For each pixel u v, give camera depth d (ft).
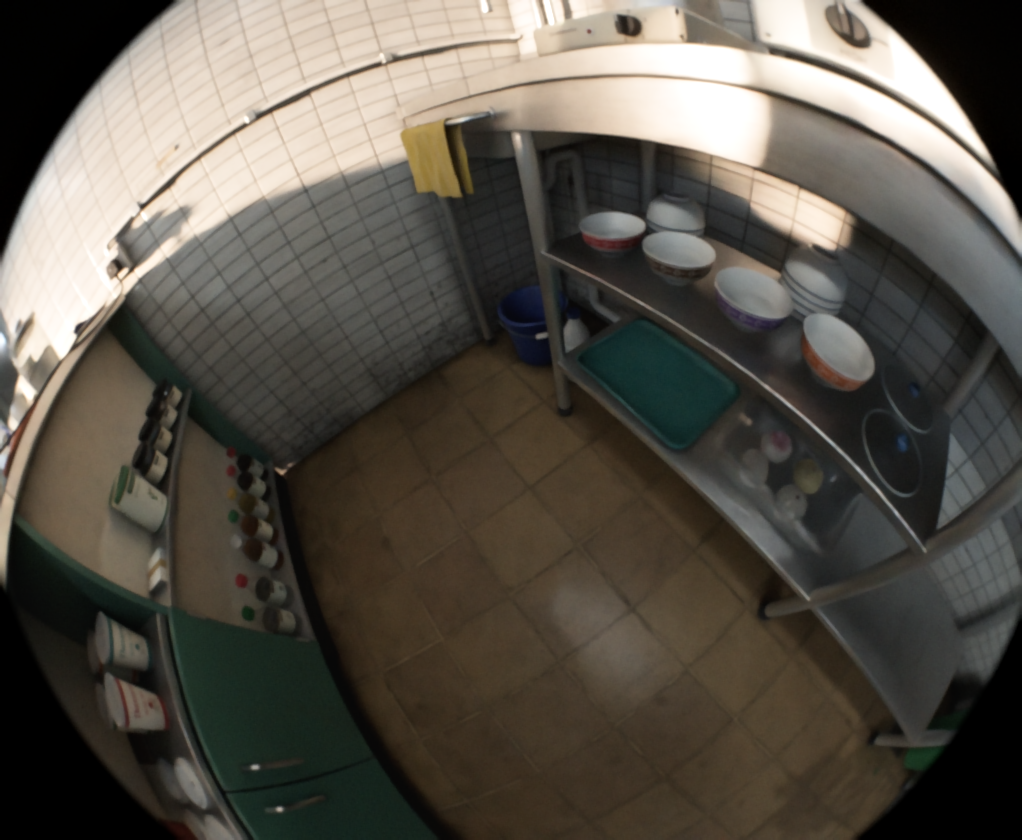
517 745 1.656
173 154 0.945
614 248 1.595
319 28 0.925
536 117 1.099
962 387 0.590
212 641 1.021
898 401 0.858
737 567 2.113
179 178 1.128
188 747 0.375
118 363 1.322
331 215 2.234
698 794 1.076
